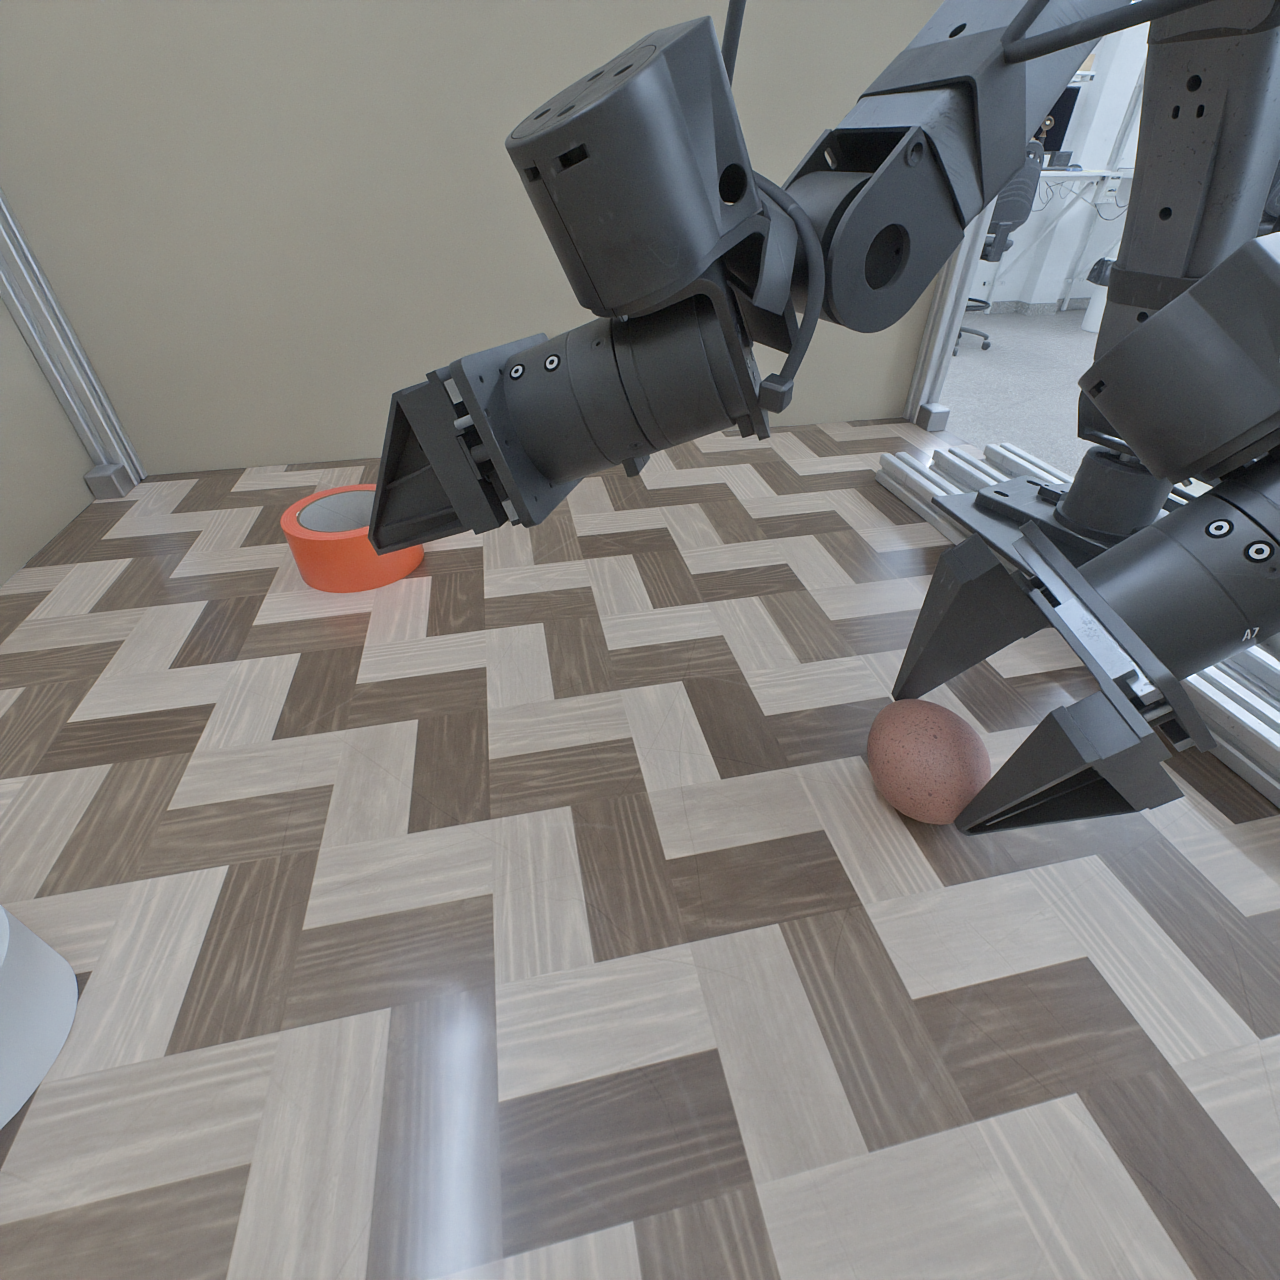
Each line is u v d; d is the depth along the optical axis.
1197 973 0.281
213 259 0.609
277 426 0.710
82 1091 0.246
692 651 0.462
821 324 0.770
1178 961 0.286
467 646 0.467
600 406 0.263
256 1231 0.214
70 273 0.593
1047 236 4.962
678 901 0.308
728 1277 0.205
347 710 0.414
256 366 0.671
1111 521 0.491
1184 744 0.265
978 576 0.304
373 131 0.578
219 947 0.291
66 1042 0.260
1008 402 3.440
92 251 0.587
